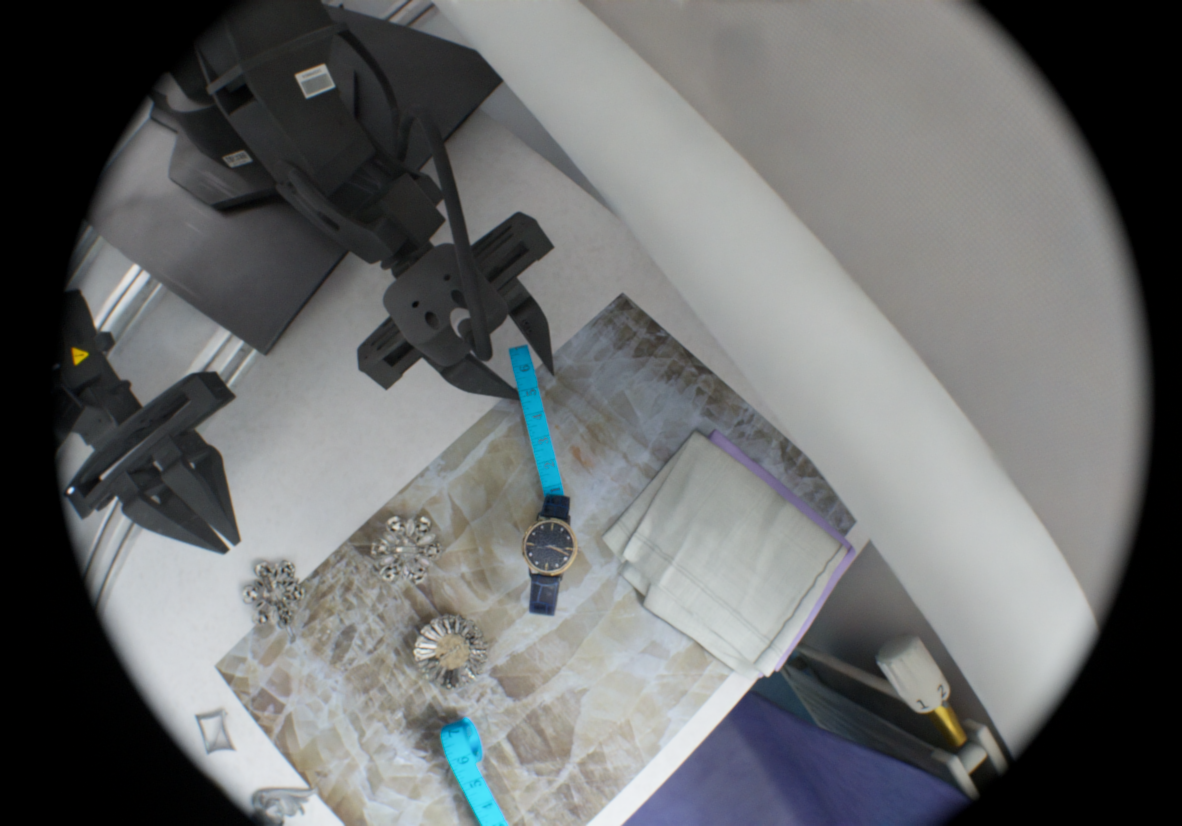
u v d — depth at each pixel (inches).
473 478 14.98
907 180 10.23
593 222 17.86
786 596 13.58
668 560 13.88
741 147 14.36
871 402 3.42
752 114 13.15
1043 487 11.09
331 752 12.50
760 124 13.13
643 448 15.45
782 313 3.65
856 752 16.43
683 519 14.24
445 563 14.23
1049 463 10.60
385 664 13.32
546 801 12.42
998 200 8.62
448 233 17.52
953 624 3.35
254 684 12.91
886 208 11.17
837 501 15.17
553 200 18.09
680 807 25.98
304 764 12.33
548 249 12.56
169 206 16.01
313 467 14.91
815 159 12.20
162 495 12.85
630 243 17.66
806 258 3.68
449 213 7.01
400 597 13.89
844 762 18.23
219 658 13.07
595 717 13.15
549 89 4.48
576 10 4.49
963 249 9.95
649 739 13.01
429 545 14.07
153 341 15.94
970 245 9.74
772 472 15.37
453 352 9.04
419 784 12.39
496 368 16.08
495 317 9.10
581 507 14.85
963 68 7.66
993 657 3.15
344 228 9.95
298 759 12.36
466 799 12.34
